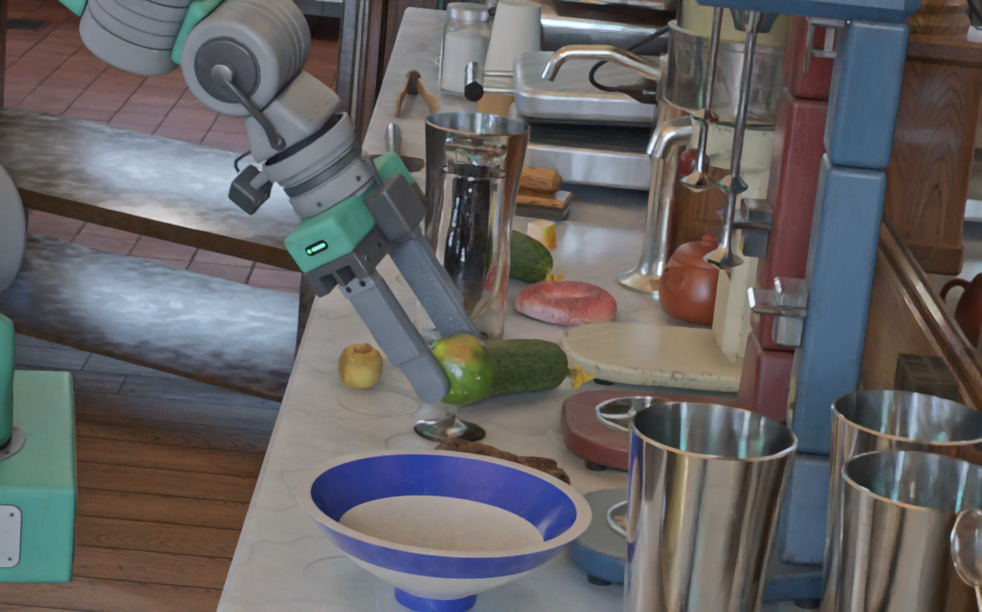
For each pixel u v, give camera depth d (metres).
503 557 1.448
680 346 2.106
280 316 4.823
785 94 1.809
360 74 6.649
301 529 1.647
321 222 1.571
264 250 4.266
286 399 1.926
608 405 1.889
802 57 1.767
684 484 1.346
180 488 4.280
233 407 4.748
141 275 5.023
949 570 1.298
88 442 4.469
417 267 1.660
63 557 1.799
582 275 2.394
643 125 2.689
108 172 4.696
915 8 1.506
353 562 1.598
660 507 1.359
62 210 4.465
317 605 1.522
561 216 2.608
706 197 2.520
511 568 1.467
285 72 1.568
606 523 1.642
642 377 2.027
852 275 1.560
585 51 2.314
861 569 1.319
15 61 8.101
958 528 1.224
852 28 1.512
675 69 2.004
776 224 1.804
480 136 2.158
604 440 1.815
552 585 1.591
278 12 1.579
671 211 2.343
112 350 4.496
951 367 1.744
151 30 1.568
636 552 1.384
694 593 1.367
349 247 1.571
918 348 1.860
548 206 2.605
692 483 1.344
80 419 4.592
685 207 2.349
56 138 4.950
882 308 2.034
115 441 4.489
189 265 5.765
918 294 1.916
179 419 4.646
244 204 1.664
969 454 1.412
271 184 1.662
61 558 1.799
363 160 1.598
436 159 2.183
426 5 5.259
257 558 1.589
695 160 1.918
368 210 1.599
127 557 3.945
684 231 2.359
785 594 1.581
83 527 4.055
